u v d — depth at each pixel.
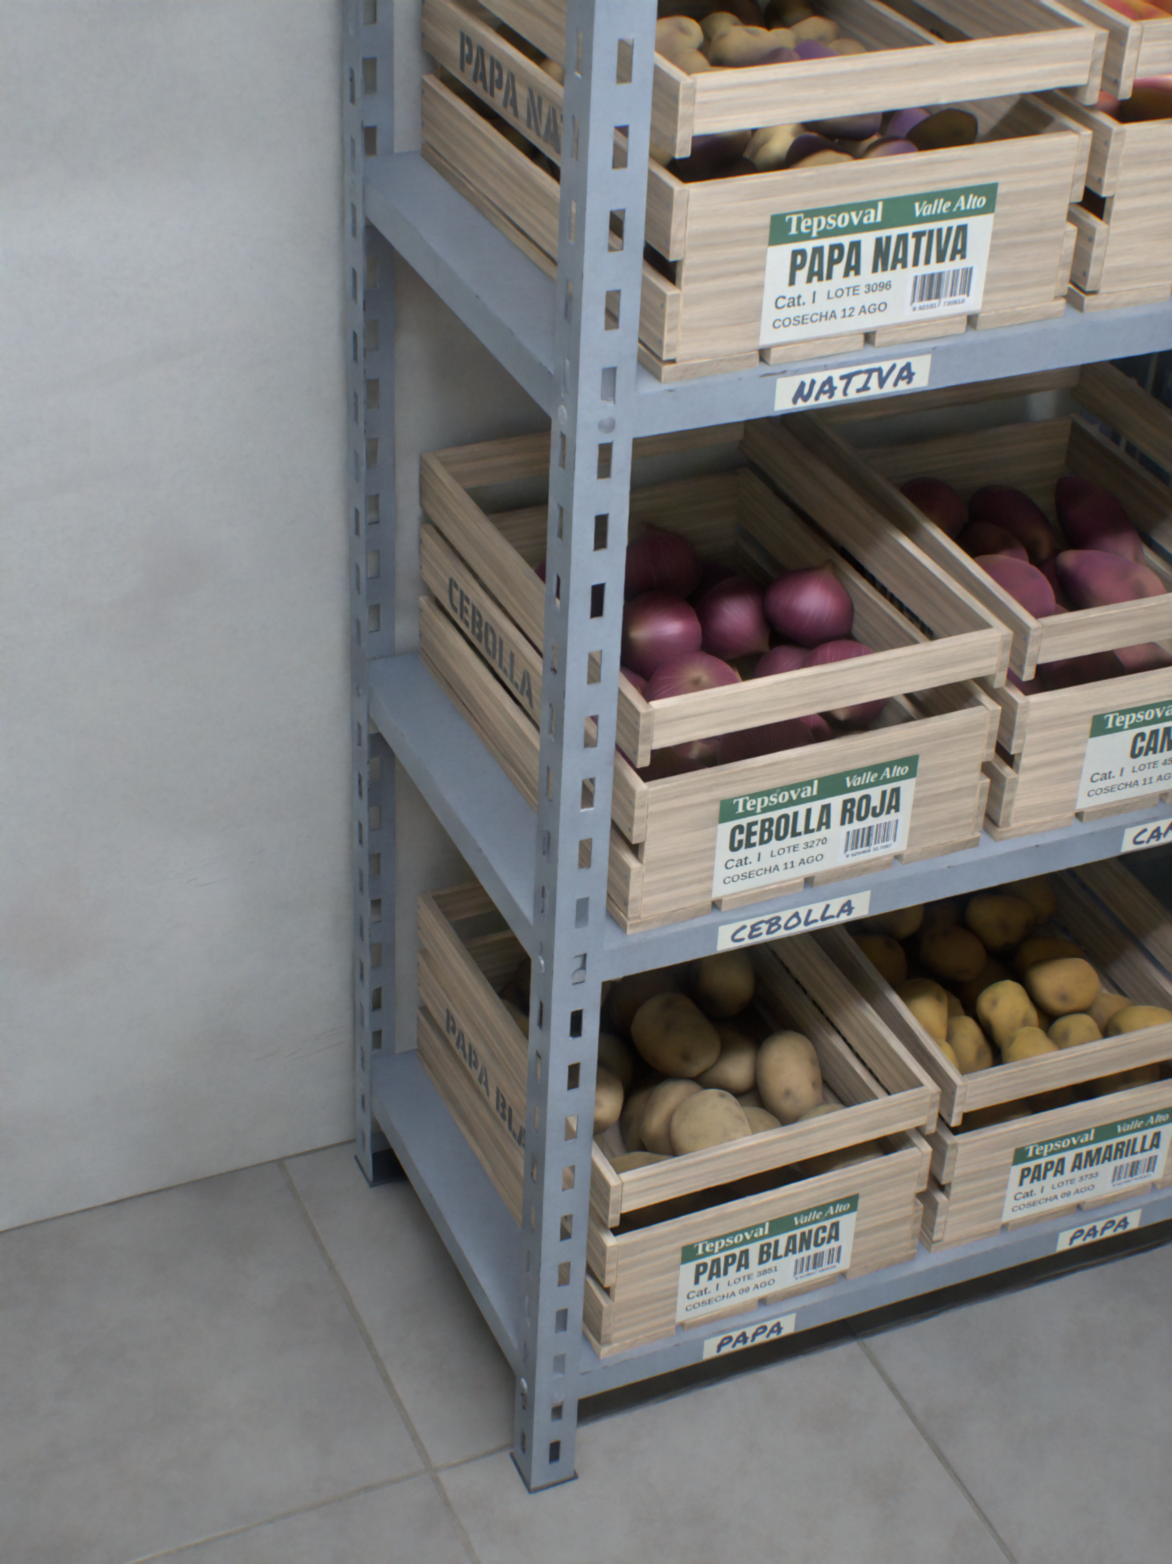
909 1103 2.072
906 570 1.939
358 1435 2.158
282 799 2.205
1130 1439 2.192
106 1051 2.275
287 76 1.858
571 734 1.701
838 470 2.075
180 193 1.873
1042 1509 2.127
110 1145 2.336
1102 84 1.637
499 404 2.080
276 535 2.061
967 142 1.654
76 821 2.130
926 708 2.012
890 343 1.651
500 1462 2.143
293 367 1.986
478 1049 2.199
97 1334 2.240
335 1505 2.098
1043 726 1.901
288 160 1.893
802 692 1.781
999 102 1.701
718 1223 2.050
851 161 1.574
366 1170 2.407
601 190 1.490
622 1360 2.079
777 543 2.123
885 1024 2.147
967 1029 2.259
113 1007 2.251
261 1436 2.153
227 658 2.105
